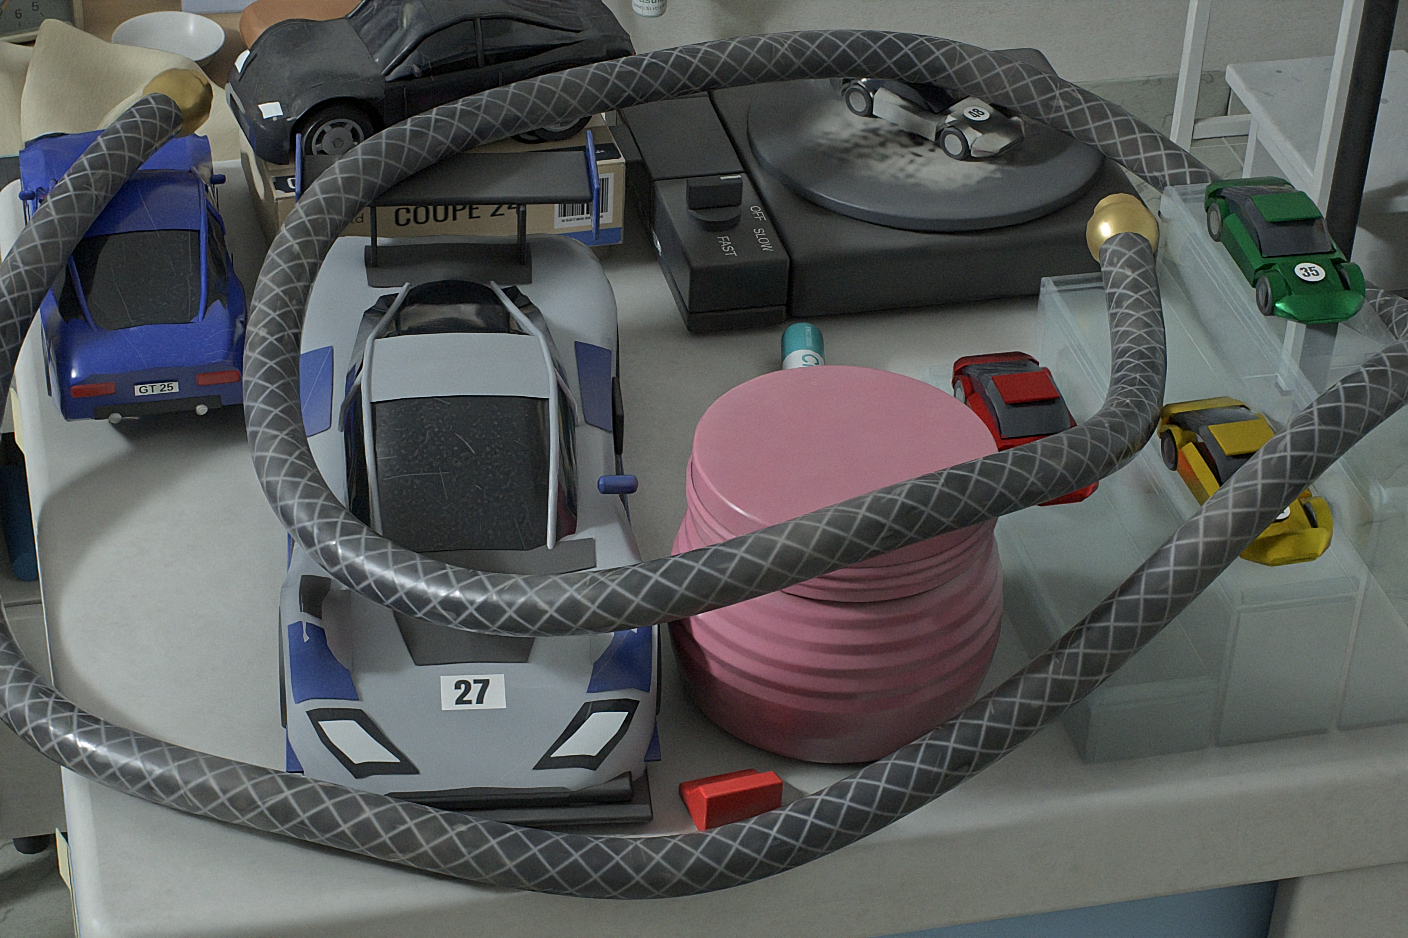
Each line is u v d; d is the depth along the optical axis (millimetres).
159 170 1071
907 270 1086
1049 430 985
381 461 923
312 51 1089
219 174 1088
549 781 874
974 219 1085
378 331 970
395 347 956
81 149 1116
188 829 873
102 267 1026
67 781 893
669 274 1099
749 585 835
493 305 1002
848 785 864
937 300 1097
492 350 955
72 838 882
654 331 1087
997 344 1089
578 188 1026
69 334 1008
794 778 901
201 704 916
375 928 857
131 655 933
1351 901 951
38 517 990
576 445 952
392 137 1013
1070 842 902
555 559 916
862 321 1098
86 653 933
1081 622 871
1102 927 960
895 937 941
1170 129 3531
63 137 1127
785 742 897
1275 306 948
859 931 902
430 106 1079
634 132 1137
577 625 840
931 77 1105
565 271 1030
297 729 877
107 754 871
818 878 886
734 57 1086
